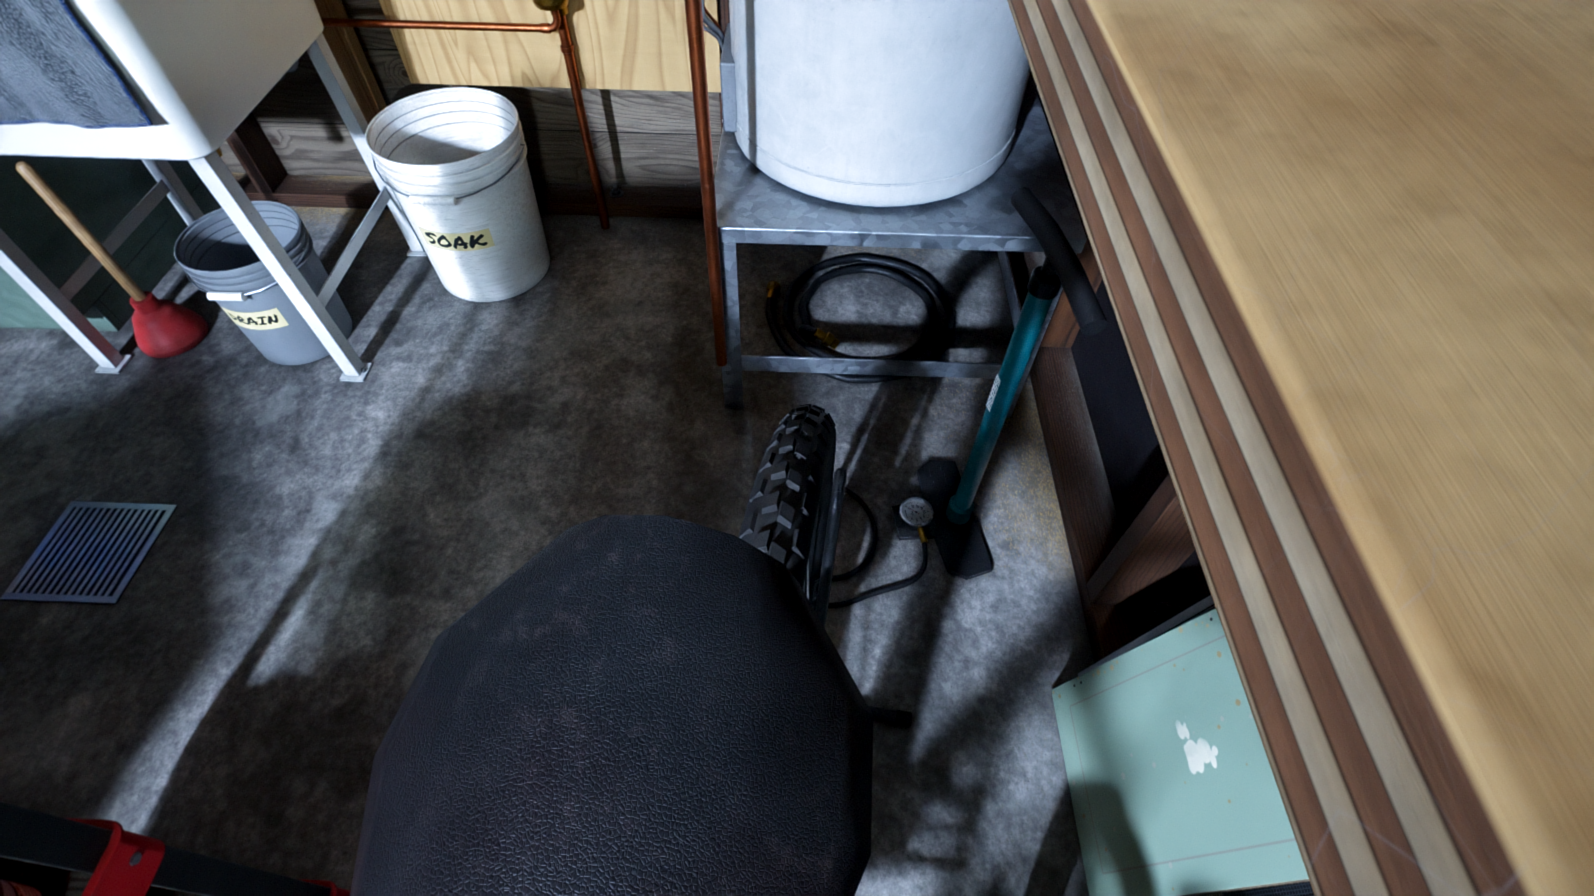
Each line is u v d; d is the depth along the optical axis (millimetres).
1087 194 95
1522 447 52
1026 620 1272
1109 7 94
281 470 1443
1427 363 57
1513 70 85
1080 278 850
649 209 1924
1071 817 1086
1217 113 79
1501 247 65
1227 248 65
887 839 1066
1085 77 97
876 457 1479
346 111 1551
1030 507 1412
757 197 1235
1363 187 71
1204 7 94
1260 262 64
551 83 1647
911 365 1427
